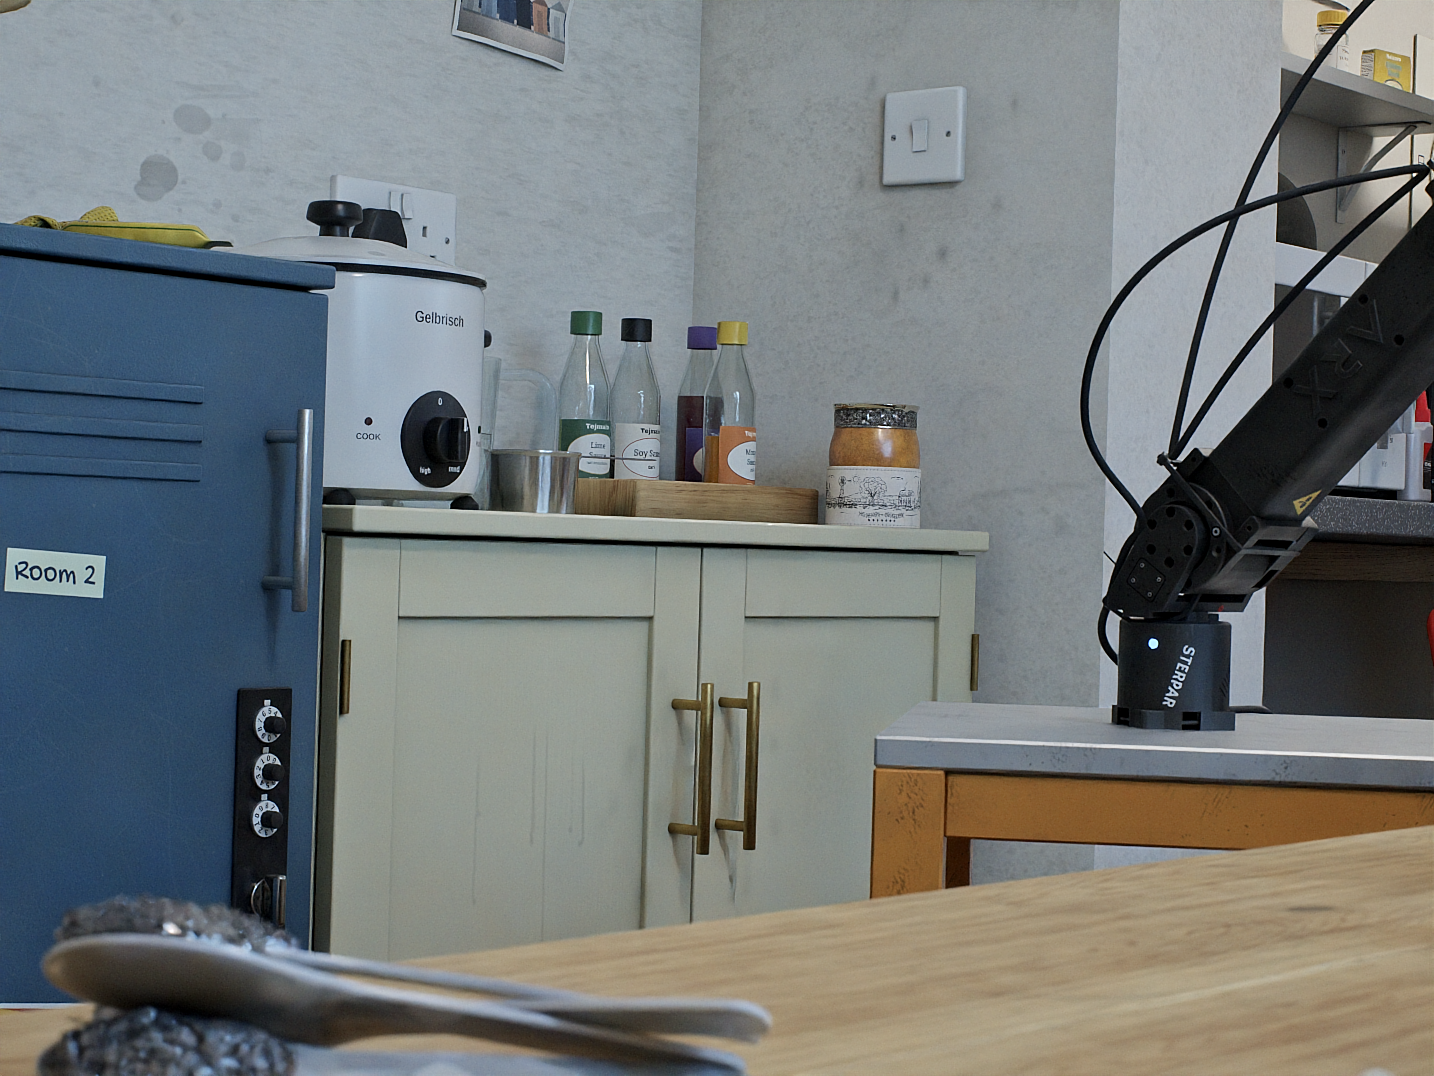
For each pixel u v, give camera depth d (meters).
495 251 2.582
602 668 2.167
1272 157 2.734
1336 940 0.763
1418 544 3.970
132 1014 0.471
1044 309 2.551
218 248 2.327
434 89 2.517
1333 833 1.398
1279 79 2.742
